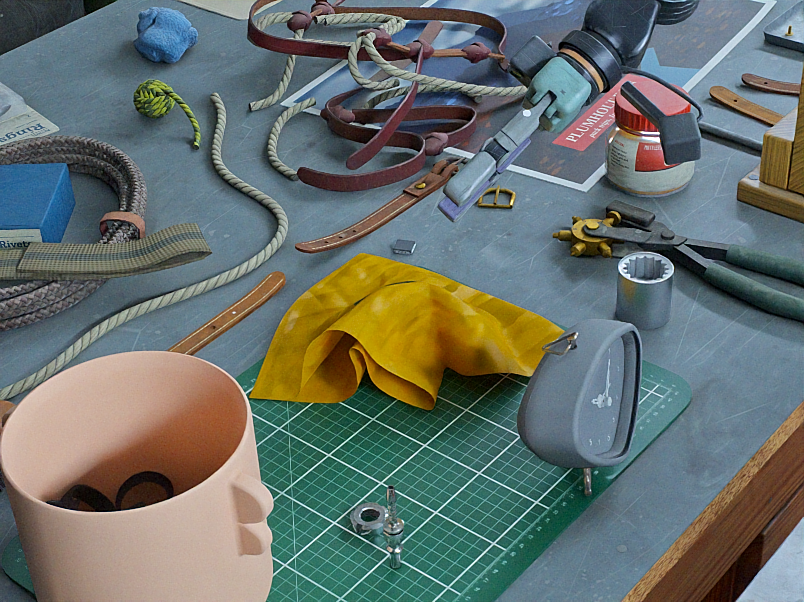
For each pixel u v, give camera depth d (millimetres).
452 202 978
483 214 1336
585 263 1265
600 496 1032
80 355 1194
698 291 1224
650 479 1044
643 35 959
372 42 1454
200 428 959
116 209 1374
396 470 1060
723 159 1394
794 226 1296
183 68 1605
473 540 999
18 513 853
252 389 1143
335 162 1425
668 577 1053
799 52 1565
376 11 1662
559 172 1387
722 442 1072
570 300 1223
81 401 937
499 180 1383
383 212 1341
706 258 1254
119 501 977
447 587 966
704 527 1030
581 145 1426
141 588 849
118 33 1685
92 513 816
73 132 1499
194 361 927
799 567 959
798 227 1294
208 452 969
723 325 1185
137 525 821
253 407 1125
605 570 975
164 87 1498
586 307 1214
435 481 1048
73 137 1417
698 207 1328
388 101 1518
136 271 1237
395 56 1525
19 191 1320
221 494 846
